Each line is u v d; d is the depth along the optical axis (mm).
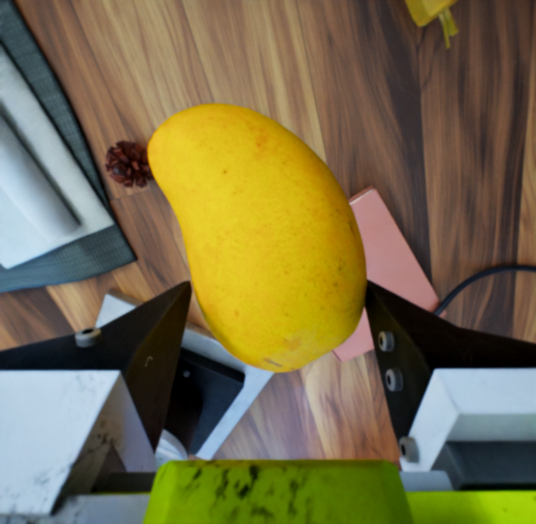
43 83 240
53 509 51
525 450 67
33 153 258
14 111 242
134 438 80
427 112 241
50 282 319
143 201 281
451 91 234
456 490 65
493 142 248
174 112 248
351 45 224
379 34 220
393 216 278
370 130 248
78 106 249
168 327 106
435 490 66
